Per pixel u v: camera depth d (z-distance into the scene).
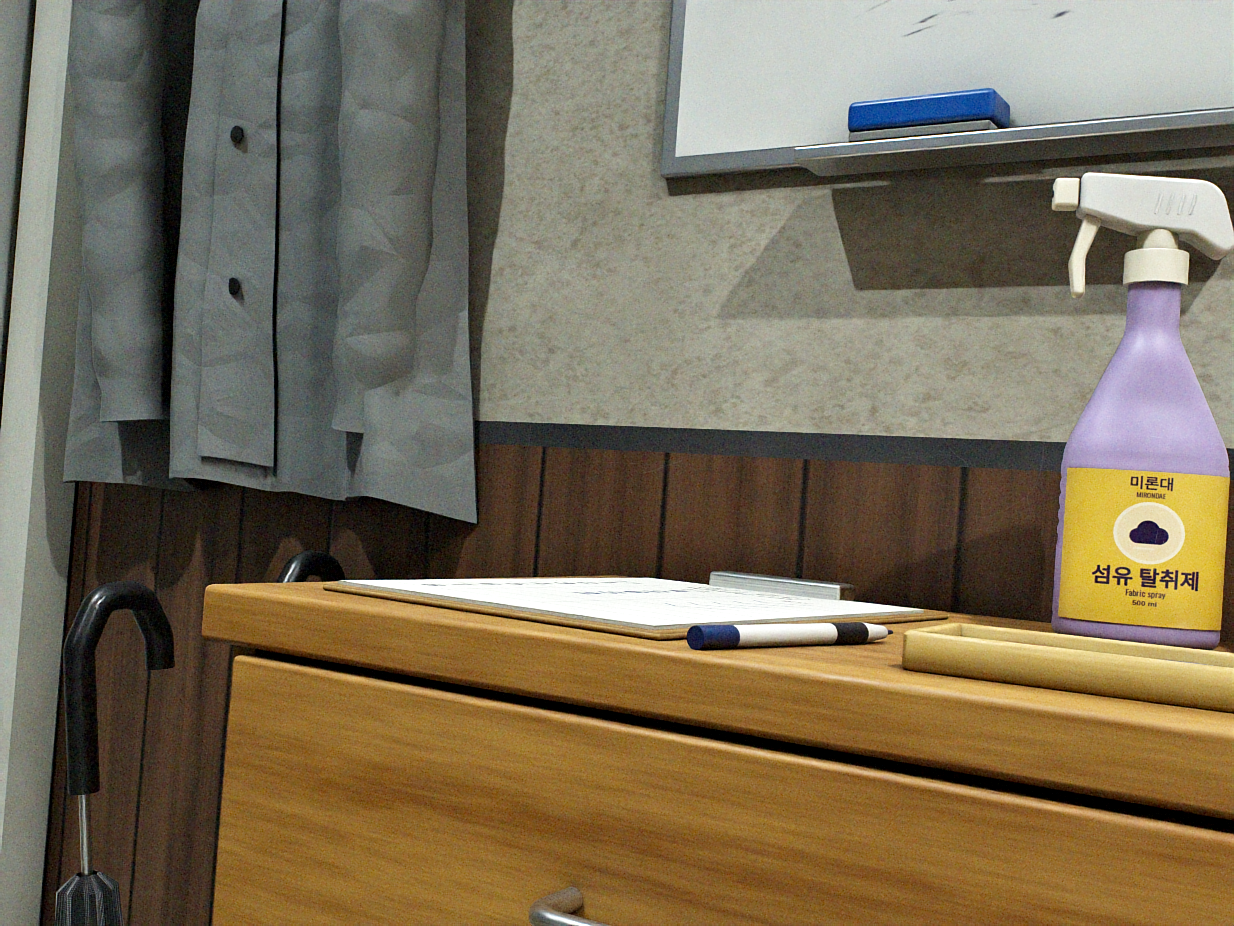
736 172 1.020
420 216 1.107
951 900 0.472
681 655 0.541
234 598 0.683
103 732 1.394
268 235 1.226
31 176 1.415
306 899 0.639
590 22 1.111
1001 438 0.904
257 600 0.674
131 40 1.254
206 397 1.231
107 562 1.408
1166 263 0.728
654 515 1.048
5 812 1.384
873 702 0.495
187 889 1.310
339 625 0.643
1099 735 0.451
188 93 1.322
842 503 0.964
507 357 1.137
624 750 0.549
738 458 1.012
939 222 0.937
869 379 0.958
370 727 0.624
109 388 1.271
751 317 1.013
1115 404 0.728
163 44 1.292
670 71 1.053
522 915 0.571
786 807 0.508
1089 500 0.724
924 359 0.937
